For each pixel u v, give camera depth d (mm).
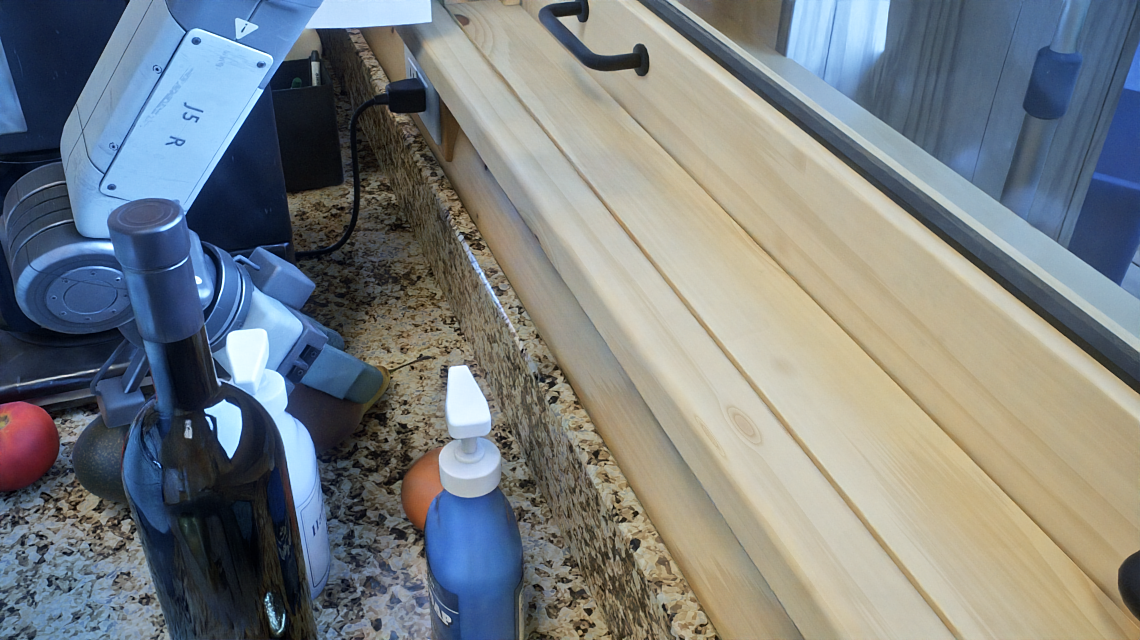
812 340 474
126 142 507
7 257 766
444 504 568
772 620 500
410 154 973
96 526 713
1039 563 368
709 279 513
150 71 487
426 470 692
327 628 648
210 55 489
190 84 496
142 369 654
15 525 712
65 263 541
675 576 560
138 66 489
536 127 652
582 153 623
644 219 560
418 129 1010
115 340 818
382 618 655
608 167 609
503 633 588
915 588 362
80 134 527
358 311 928
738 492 399
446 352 882
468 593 562
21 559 687
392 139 1049
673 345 468
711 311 491
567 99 688
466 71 723
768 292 505
